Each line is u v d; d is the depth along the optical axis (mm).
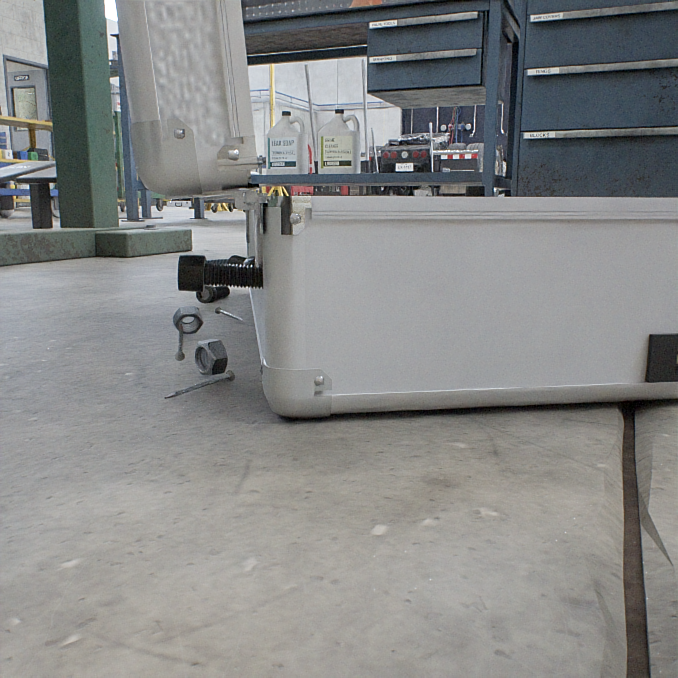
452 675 142
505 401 315
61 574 180
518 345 309
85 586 174
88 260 1134
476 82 2601
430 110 14891
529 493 231
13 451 268
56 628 157
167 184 273
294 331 291
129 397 342
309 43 3277
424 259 295
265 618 161
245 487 235
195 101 268
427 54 2618
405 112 15104
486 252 298
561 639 154
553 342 312
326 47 3360
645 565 192
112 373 390
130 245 1182
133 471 249
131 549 193
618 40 2400
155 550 192
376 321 297
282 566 184
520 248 300
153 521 210
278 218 283
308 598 169
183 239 1325
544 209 297
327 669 144
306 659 147
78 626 158
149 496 228
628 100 2423
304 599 169
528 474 247
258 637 154
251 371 396
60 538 199
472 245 297
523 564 186
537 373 314
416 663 146
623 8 2347
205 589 173
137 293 729
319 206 282
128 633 155
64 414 315
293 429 295
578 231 303
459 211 292
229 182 280
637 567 195
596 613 164
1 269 980
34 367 403
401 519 212
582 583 176
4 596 170
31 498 226
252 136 272
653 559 193
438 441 281
